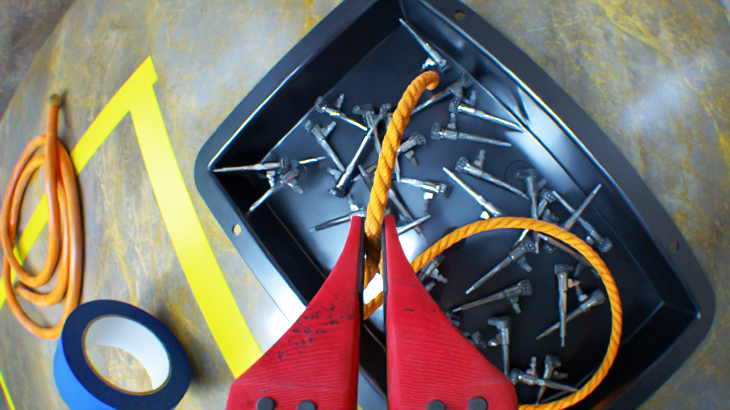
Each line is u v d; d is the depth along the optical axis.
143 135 0.315
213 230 0.283
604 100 0.202
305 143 0.245
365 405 0.183
